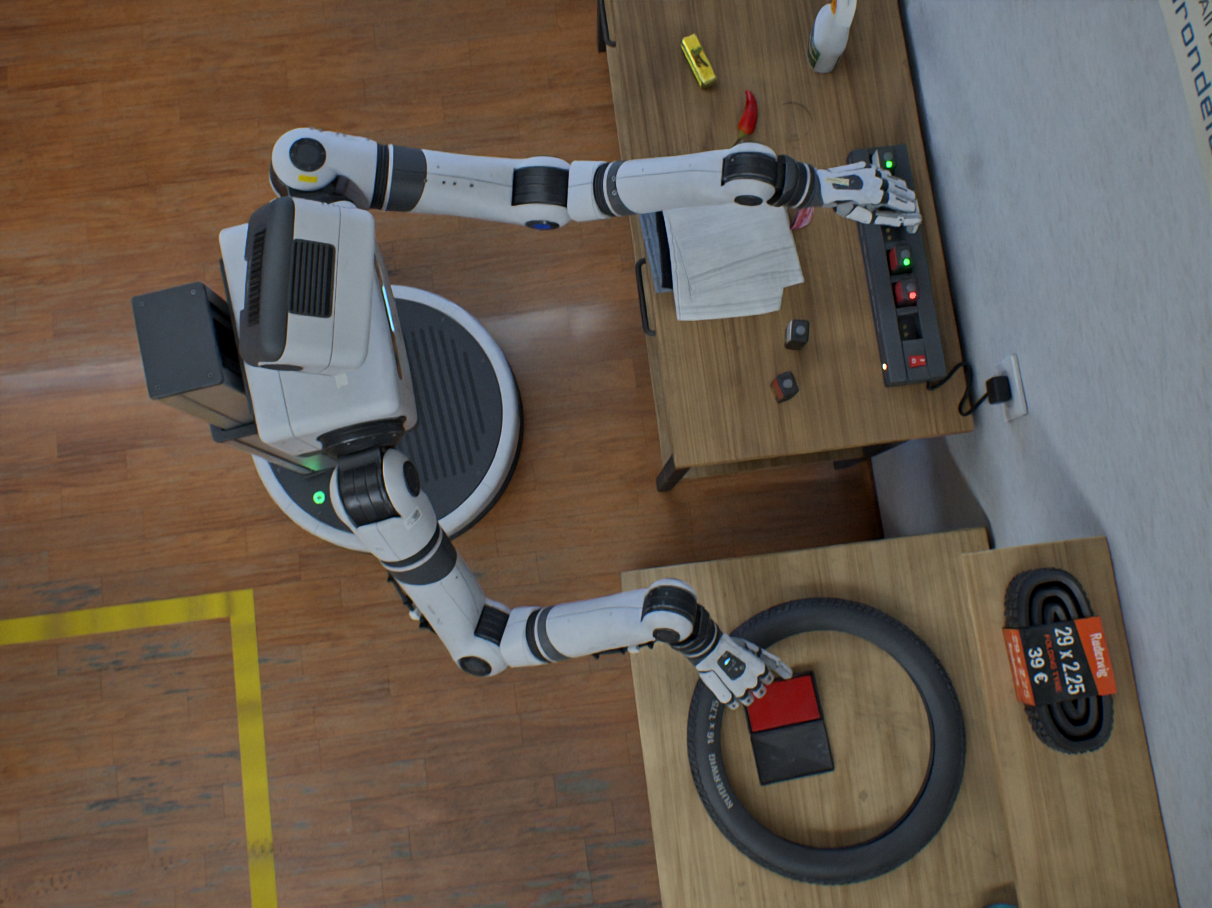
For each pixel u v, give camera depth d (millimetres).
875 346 2094
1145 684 1586
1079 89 1564
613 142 3096
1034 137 1722
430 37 3145
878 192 1829
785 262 2105
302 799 2824
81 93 3119
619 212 1906
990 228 1935
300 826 2813
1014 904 1986
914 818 1970
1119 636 1621
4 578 2910
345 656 2879
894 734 2032
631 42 2189
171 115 3109
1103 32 1481
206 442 2966
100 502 2941
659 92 2173
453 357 2738
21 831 2811
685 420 2072
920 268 2070
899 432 2068
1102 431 1621
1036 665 1552
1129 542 1582
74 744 2845
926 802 1974
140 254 3046
